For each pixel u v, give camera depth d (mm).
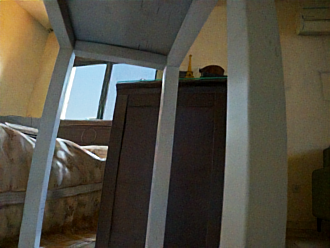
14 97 3258
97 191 1503
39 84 3580
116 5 410
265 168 145
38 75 3650
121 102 930
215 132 786
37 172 442
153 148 841
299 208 2075
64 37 471
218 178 741
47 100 480
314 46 2456
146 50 559
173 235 735
